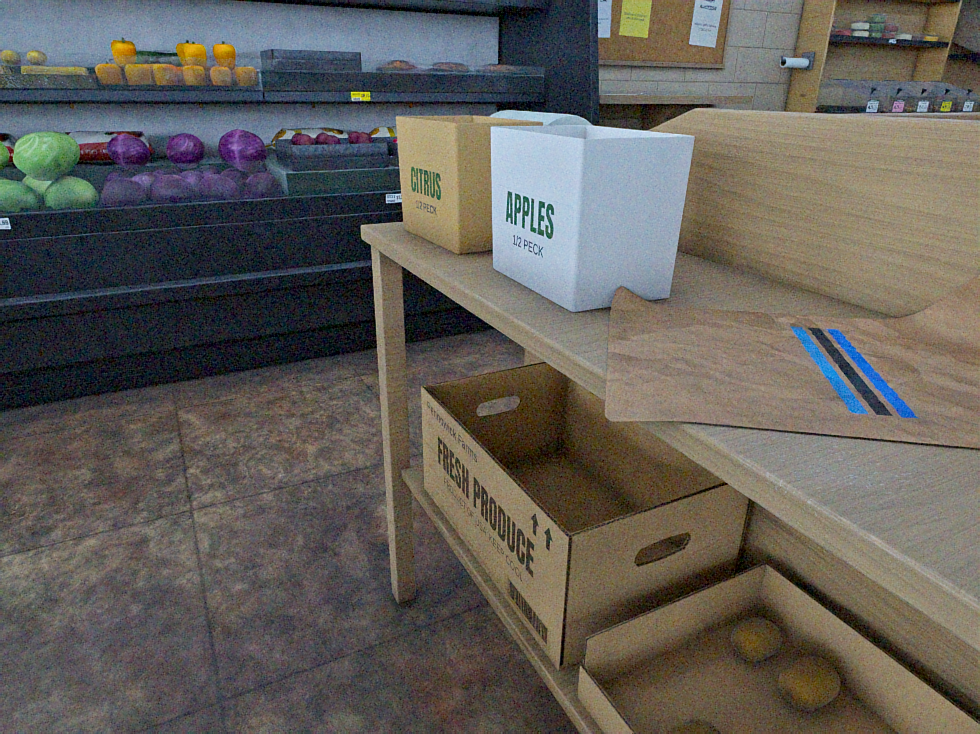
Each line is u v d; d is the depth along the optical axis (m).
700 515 0.817
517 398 2.218
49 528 1.545
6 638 1.239
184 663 1.191
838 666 0.773
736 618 0.861
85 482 1.724
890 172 0.650
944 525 0.348
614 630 0.744
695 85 3.974
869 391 0.500
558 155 0.638
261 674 1.170
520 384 1.165
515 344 2.682
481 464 0.904
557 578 0.758
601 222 0.641
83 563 1.434
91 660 1.194
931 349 0.582
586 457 1.191
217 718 1.088
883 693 0.725
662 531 0.793
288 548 1.488
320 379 2.342
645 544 0.786
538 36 2.892
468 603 1.337
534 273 0.727
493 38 3.169
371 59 2.948
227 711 1.101
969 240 0.598
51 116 2.493
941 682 0.693
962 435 0.436
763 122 0.772
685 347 0.580
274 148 2.760
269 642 1.238
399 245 0.941
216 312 2.250
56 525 1.556
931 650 0.697
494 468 0.866
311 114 2.914
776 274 0.792
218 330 2.274
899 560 0.326
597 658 0.748
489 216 0.894
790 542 0.843
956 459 0.411
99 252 2.025
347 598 1.346
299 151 2.290
